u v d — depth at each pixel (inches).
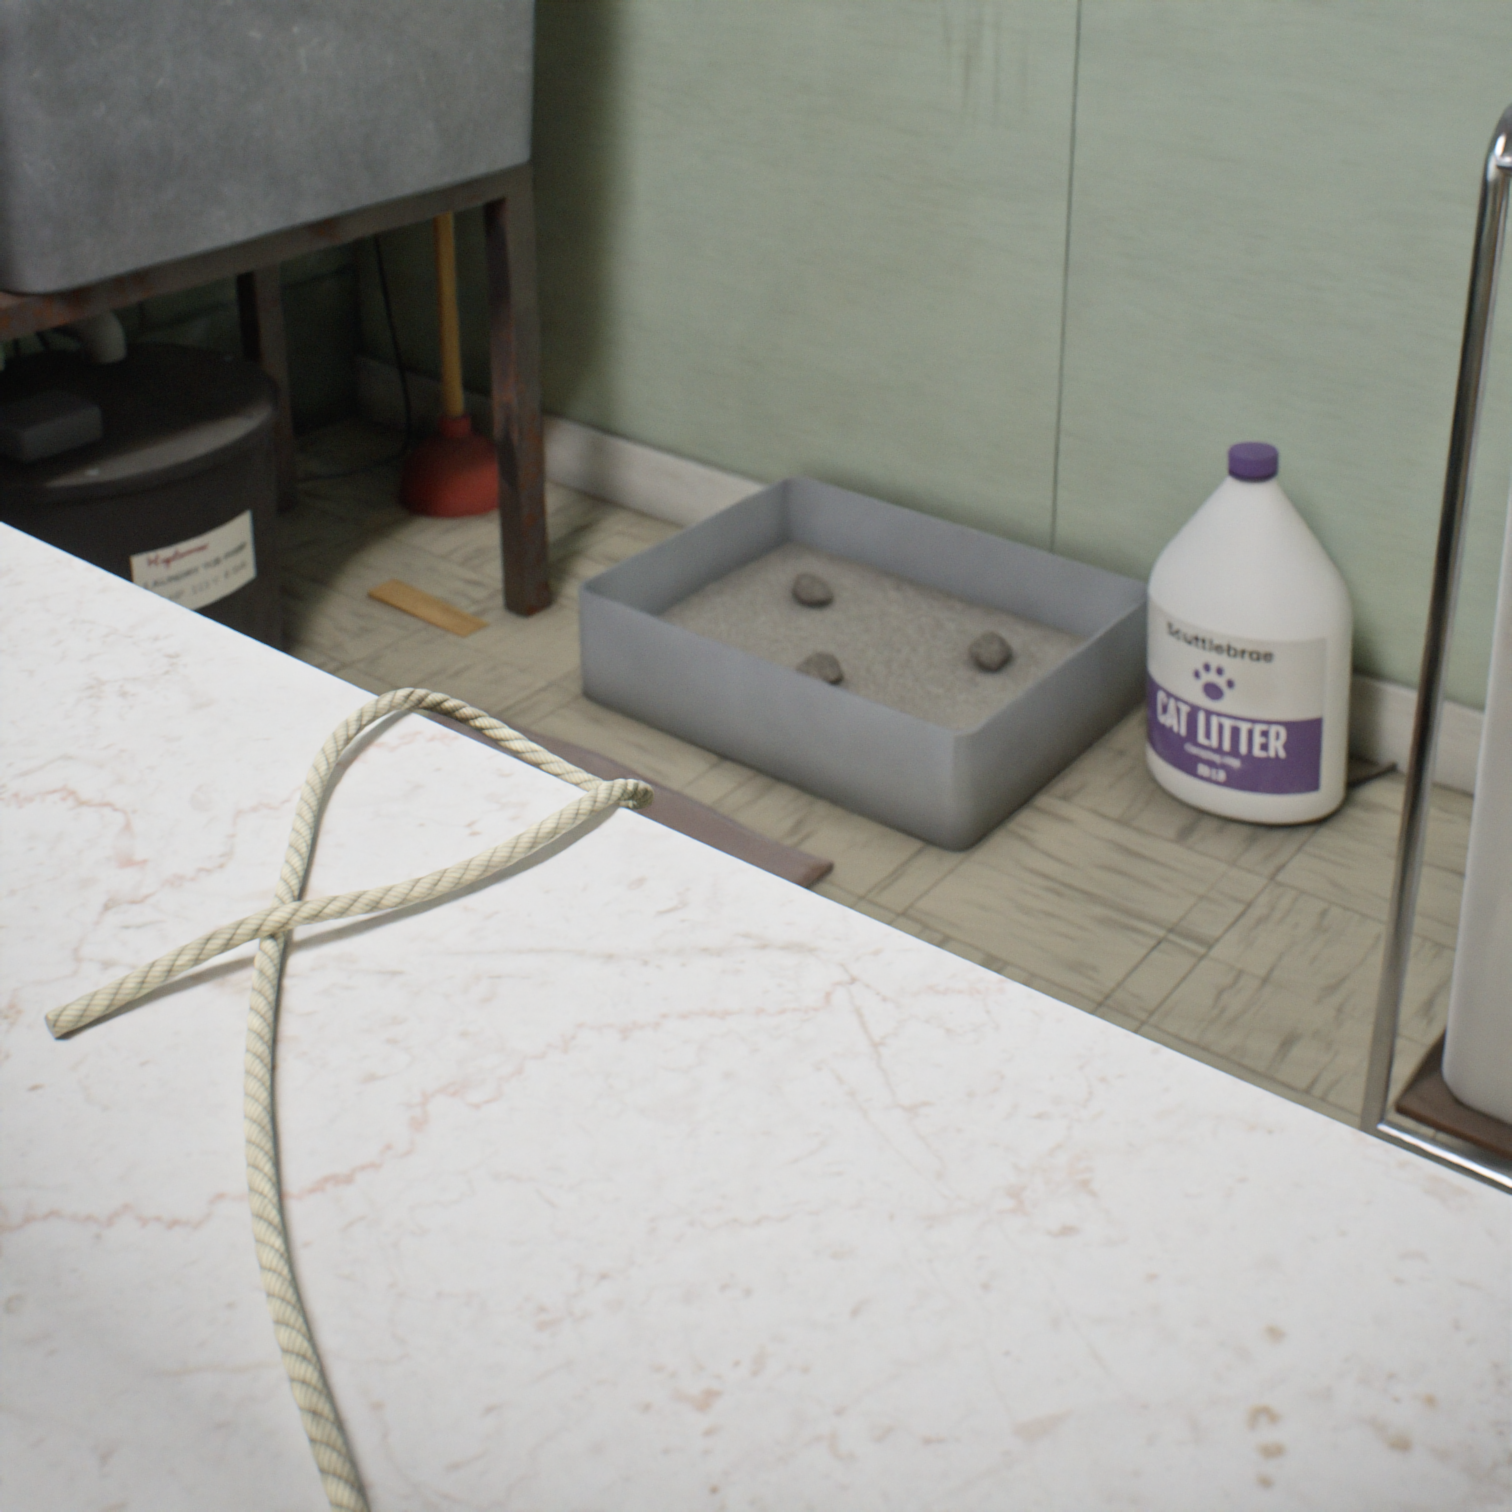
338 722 19.80
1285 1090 55.41
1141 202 72.29
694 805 68.02
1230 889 64.60
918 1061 15.20
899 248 79.44
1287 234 69.16
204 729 19.60
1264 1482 11.61
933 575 81.40
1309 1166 14.17
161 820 18.05
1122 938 62.04
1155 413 74.36
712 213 84.91
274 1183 13.57
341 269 99.97
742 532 82.40
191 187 62.69
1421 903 63.99
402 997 15.77
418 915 16.81
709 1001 15.83
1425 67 64.58
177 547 69.23
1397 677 71.21
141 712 19.87
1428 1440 11.90
